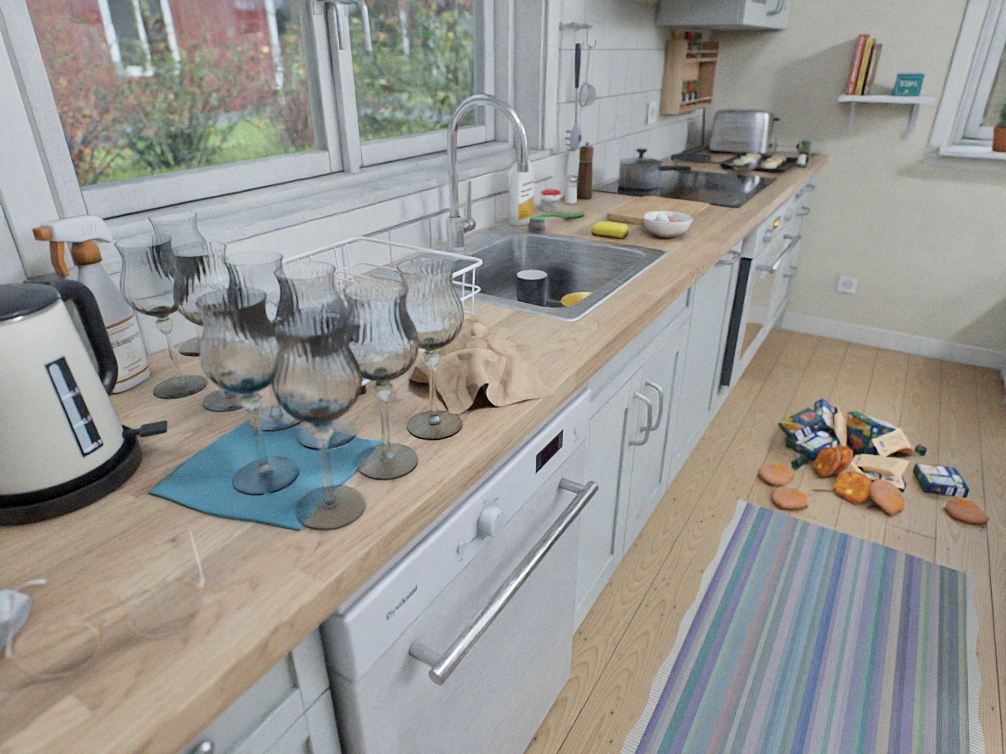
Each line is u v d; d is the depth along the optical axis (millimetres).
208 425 857
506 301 1272
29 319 641
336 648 691
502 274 1713
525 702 1214
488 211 1825
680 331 1656
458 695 946
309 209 1267
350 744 767
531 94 1940
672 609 1747
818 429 2383
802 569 1874
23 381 644
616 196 2188
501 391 931
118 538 660
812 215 3217
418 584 764
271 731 649
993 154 2666
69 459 689
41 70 964
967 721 1455
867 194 3058
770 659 1598
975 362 3081
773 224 2217
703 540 1993
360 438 824
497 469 894
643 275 1427
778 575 1852
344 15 1409
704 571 1875
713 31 3136
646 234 1742
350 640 673
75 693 502
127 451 777
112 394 933
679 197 2146
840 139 3031
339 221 1343
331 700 725
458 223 1552
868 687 1528
